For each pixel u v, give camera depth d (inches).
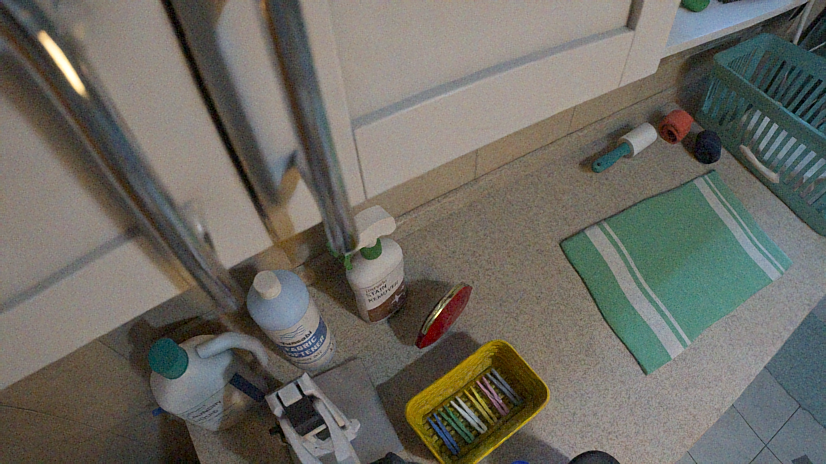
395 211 31.44
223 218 7.39
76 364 24.12
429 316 25.96
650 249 31.47
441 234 33.29
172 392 19.80
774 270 29.48
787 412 53.31
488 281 30.91
